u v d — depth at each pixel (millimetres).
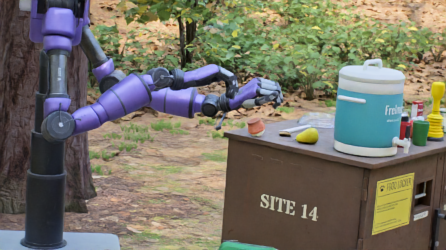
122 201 7267
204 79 4916
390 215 4949
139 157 8518
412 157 4968
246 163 5121
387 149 4860
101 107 4759
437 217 5255
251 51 13632
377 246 4904
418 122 5197
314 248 4946
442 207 5320
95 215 6910
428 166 5150
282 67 12163
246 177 5128
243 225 5161
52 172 5227
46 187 5220
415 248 5176
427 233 5244
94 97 10680
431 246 5283
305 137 5006
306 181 4940
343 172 4826
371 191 4792
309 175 4928
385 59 14631
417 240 5179
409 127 4831
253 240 5136
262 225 5099
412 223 5117
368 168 4734
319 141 5093
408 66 14116
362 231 4802
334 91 11637
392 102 4822
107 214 6955
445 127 5450
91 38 5528
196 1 11080
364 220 4792
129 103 4783
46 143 5197
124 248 6323
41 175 5214
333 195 4866
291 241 5014
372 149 4835
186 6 10981
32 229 5261
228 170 5184
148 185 7714
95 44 5534
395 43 13988
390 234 4976
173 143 9079
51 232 5265
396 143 4860
